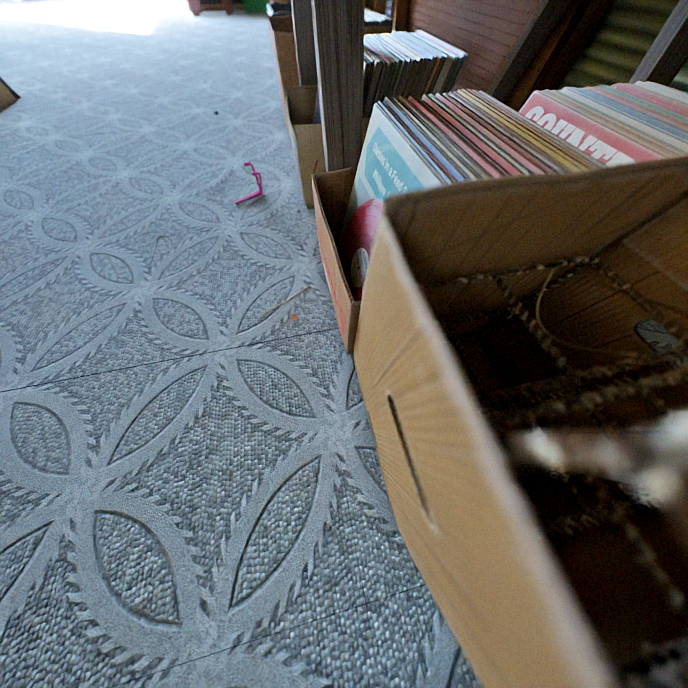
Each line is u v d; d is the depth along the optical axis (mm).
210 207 720
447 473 111
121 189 775
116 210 713
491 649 105
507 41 829
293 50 693
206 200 740
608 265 256
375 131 336
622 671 108
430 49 500
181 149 927
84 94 1279
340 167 486
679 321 215
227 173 828
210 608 283
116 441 379
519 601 76
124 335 483
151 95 1267
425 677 256
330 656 264
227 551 310
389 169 308
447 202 150
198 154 904
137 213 705
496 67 888
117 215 700
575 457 62
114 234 653
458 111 308
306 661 262
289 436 382
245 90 1307
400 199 141
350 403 410
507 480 74
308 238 642
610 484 276
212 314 510
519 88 822
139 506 335
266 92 1296
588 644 57
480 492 86
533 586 69
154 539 316
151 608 283
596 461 57
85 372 441
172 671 259
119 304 525
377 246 164
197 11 2688
